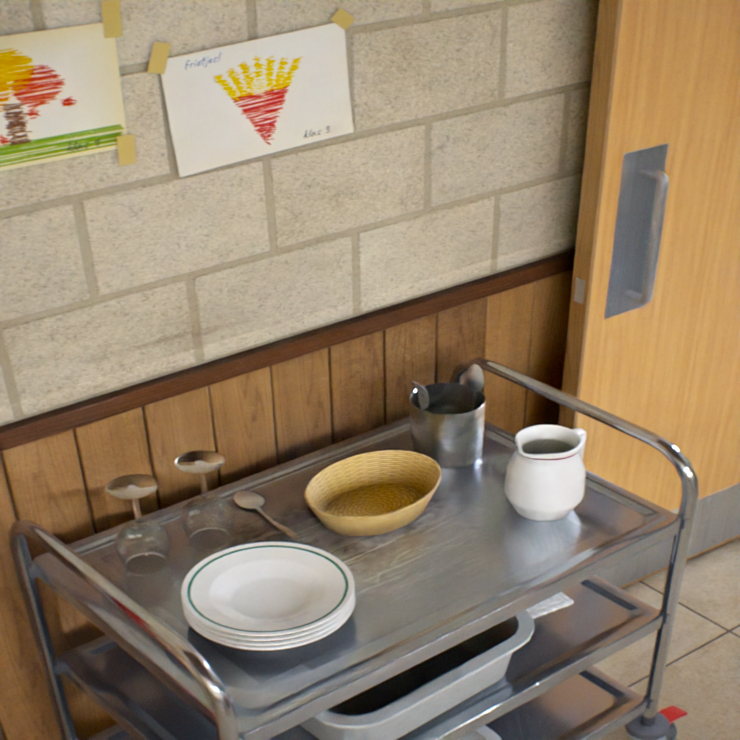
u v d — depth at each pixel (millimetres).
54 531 2117
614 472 2768
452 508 2145
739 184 2467
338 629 1875
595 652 2165
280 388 2251
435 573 1990
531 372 2651
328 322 2250
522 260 2466
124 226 1898
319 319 2232
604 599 2297
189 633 1870
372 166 2120
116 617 1893
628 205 2323
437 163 2203
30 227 1809
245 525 2107
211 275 2041
